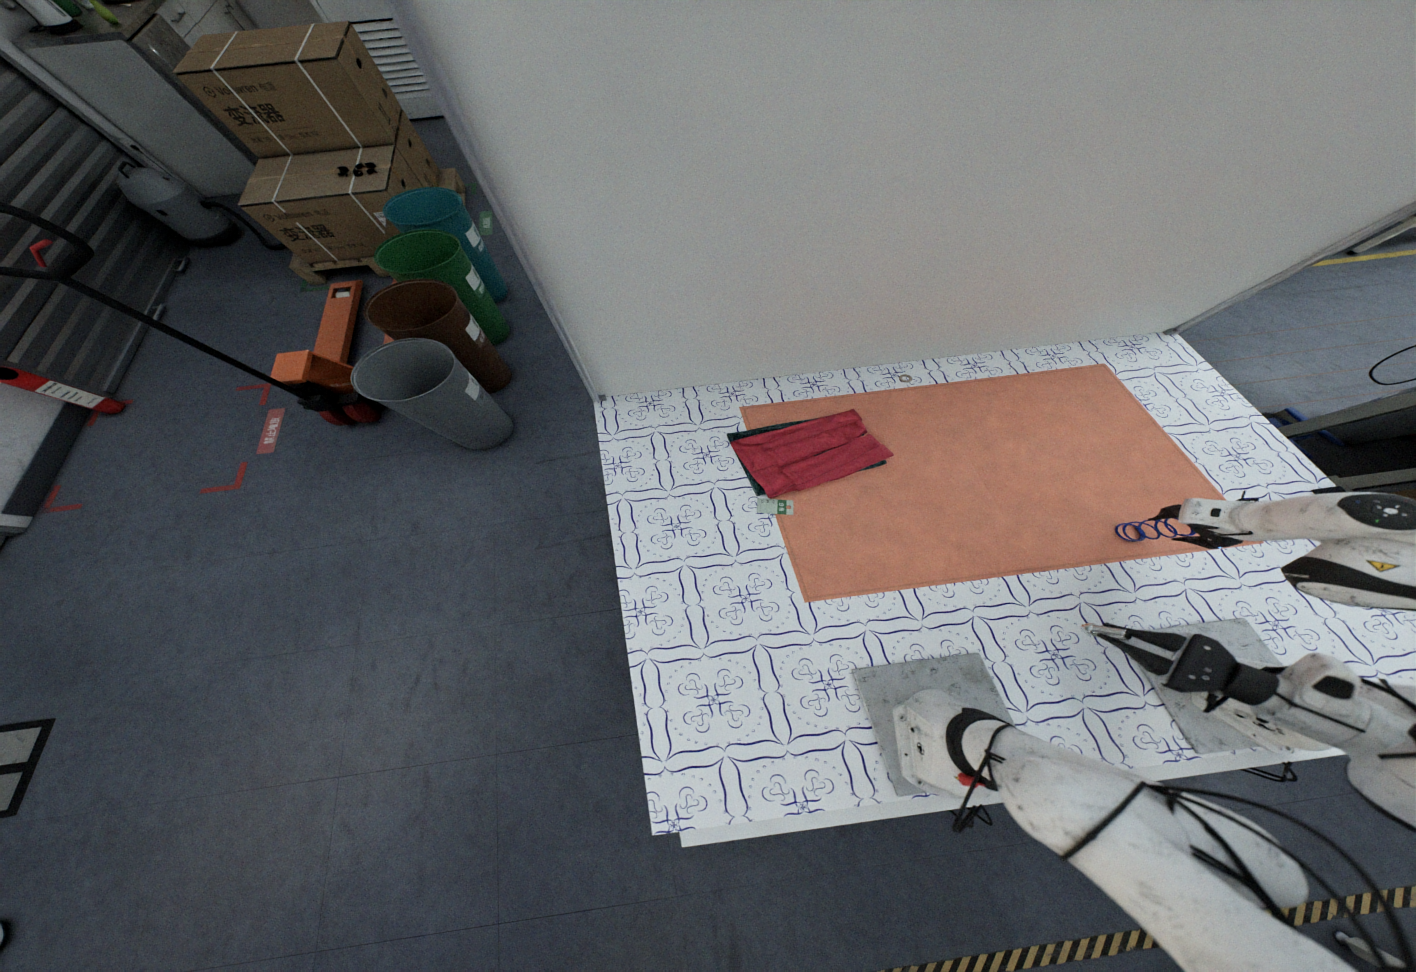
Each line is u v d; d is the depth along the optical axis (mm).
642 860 1205
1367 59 496
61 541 1736
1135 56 462
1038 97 492
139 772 1349
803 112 476
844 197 593
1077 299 925
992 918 1124
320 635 1525
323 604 1576
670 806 700
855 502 937
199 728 1401
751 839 1217
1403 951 252
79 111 2222
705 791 708
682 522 931
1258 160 619
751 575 872
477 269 2053
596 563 1611
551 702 1398
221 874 1224
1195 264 852
